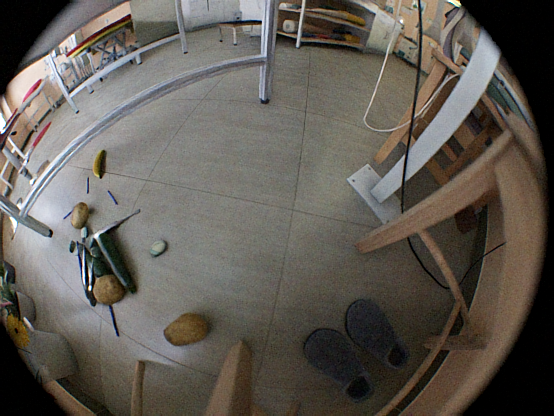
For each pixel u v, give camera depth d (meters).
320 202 0.467
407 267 0.393
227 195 0.463
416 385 0.182
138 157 0.515
